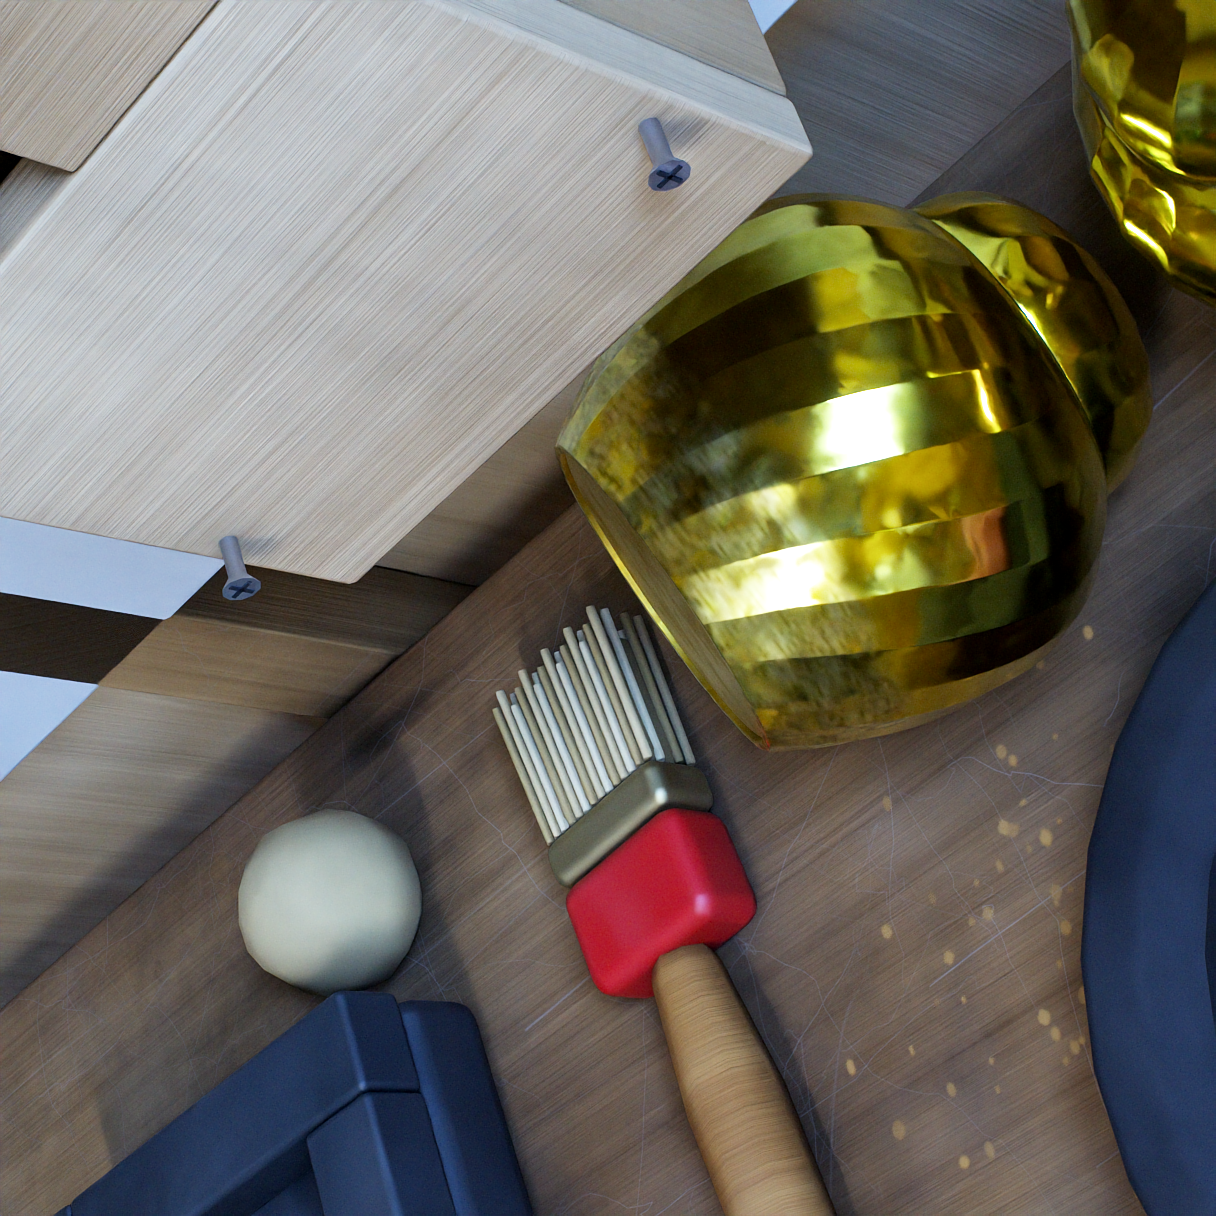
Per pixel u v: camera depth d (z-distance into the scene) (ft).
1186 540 2.261
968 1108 2.340
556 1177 2.692
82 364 1.592
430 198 1.558
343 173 1.515
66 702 2.878
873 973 2.437
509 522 3.092
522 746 2.699
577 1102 2.686
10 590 2.659
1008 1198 2.298
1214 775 2.051
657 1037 2.619
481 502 3.035
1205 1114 2.013
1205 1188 1.995
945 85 2.639
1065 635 2.336
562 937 2.735
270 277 1.575
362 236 1.568
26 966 3.711
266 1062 2.739
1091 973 2.095
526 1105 2.738
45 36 1.356
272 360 1.645
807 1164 2.406
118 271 1.529
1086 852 2.289
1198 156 1.835
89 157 1.445
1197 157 1.837
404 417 1.742
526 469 3.005
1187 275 1.952
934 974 2.387
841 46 2.537
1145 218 1.949
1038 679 2.350
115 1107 3.249
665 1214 2.579
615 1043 2.659
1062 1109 2.271
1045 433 2.064
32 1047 3.394
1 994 3.764
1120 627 2.296
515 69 1.484
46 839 3.410
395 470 1.793
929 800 2.418
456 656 2.916
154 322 1.578
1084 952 2.105
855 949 2.456
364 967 2.797
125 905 3.295
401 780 2.953
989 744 2.379
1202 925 2.046
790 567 2.042
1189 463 2.270
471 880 2.847
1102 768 2.289
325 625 2.956
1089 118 1.980
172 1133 2.835
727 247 2.145
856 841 2.473
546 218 1.608
